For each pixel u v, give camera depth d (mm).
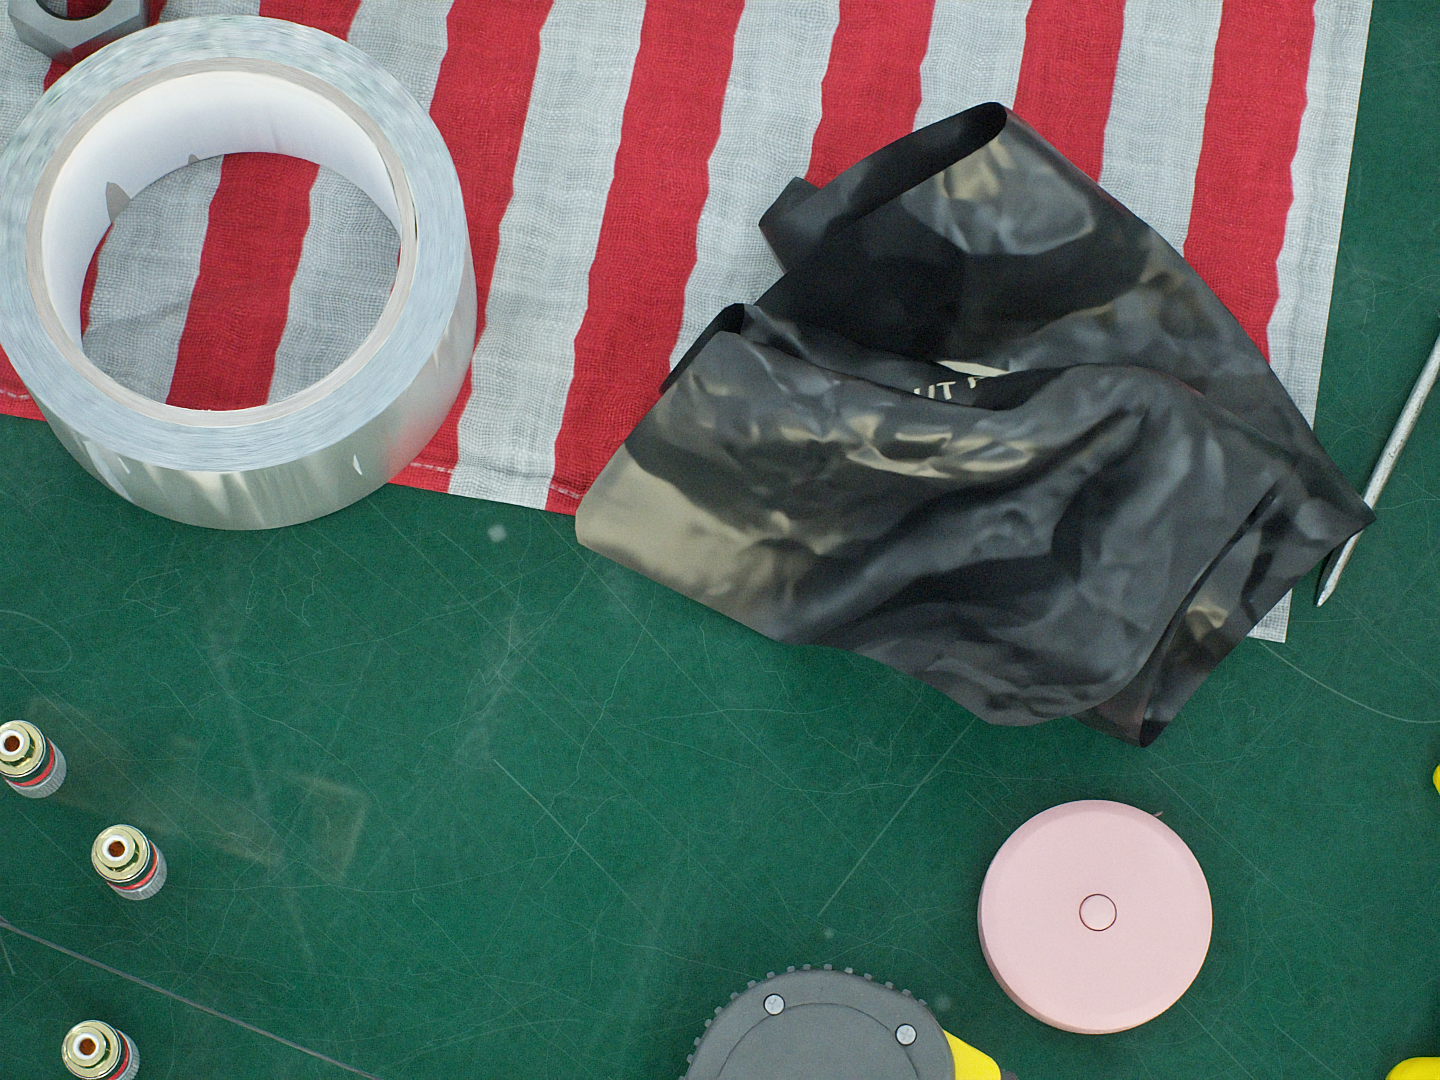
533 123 764
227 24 717
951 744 730
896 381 731
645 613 736
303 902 719
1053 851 711
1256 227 760
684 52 769
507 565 738
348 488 728
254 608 735
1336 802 728
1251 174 763
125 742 727
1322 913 722
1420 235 761
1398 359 754
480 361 749
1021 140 708
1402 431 744
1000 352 741
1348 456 748
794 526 719
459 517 741
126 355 748
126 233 755
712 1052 683
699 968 716
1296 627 738
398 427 714
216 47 715
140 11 754
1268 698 733
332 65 715
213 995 713
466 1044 712
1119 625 698
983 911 709
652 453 709
